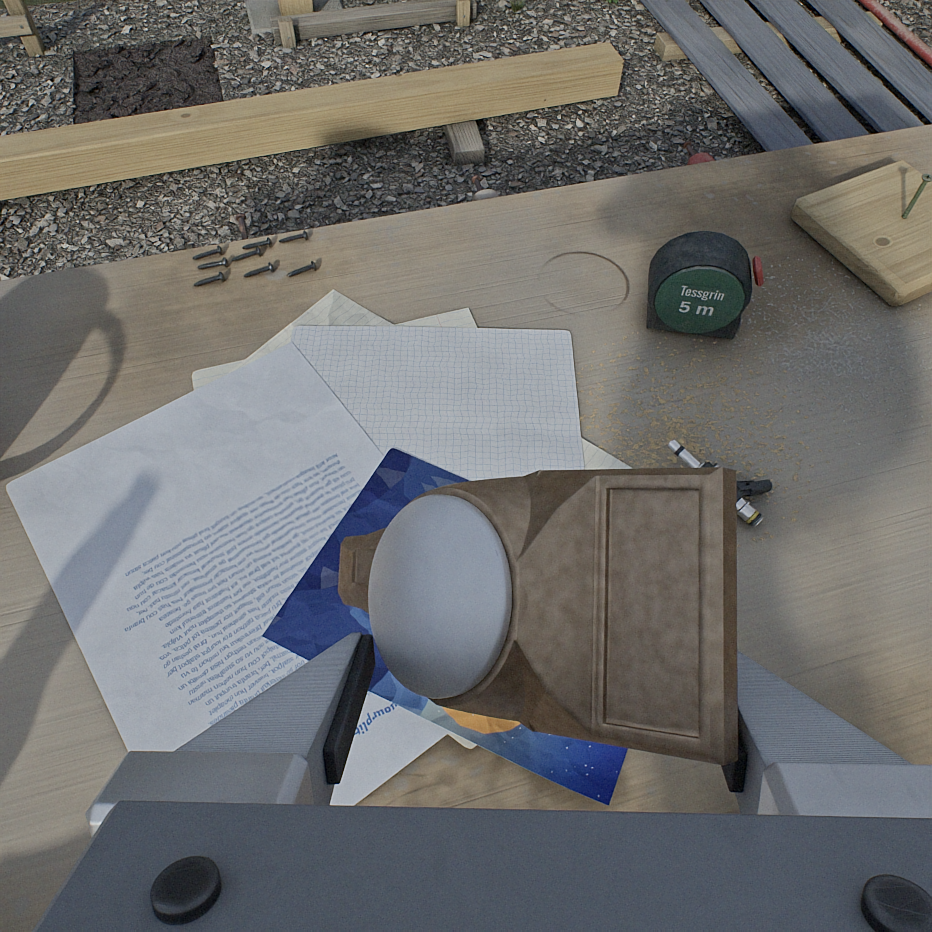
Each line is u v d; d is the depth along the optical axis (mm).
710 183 687
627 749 408
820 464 518
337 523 479
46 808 388
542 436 521
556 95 2043
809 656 443
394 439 517
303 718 111
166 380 544
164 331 570
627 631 112
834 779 92
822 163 708
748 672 120
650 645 109
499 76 1966
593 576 116
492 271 616
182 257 615
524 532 117
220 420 524
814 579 470
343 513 483
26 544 470
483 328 577
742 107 2057
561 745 407
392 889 70
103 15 2375
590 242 638
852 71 2172
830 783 92
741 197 677
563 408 535
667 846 74
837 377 562
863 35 2286
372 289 601
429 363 555
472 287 605
